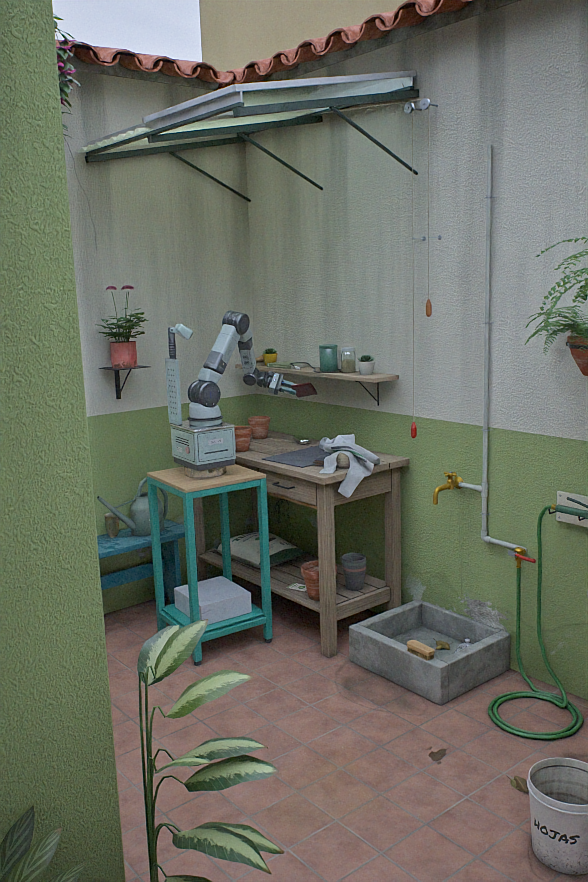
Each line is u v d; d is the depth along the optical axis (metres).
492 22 3.124
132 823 2.590
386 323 3.802
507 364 3.305
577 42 2.870
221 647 3.822
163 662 1.772
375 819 2.571
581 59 2.868
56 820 1.880
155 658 1.840
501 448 3.391
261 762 1.714
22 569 1.748
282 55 3.819
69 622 1.835
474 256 3.353
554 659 3.340
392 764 2.858
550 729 3.045
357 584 3.873
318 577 3.716
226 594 3.809
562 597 3.265
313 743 3.004
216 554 4.474
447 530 3.696
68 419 1.769
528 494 3.320
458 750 2.930
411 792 2.700
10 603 1.741
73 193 3.856
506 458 3.379
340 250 3.972
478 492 3.522
